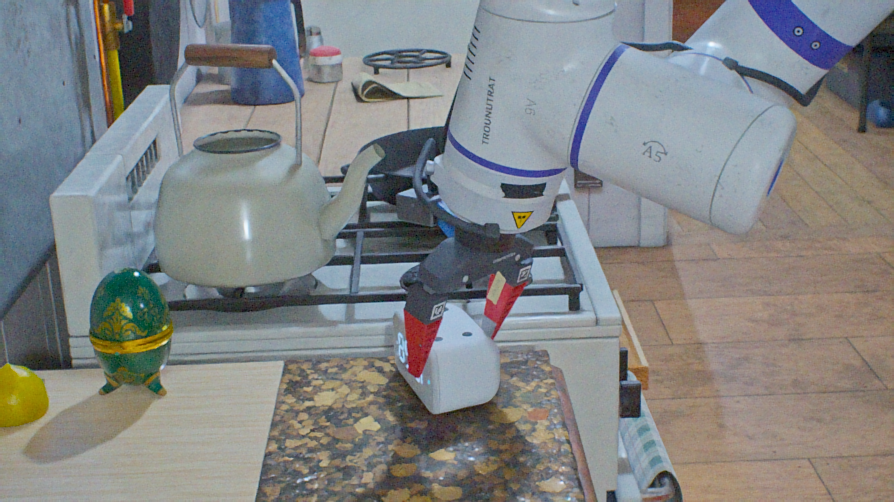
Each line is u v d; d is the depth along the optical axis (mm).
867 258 4069
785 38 1005
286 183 1351
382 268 1495
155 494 1003
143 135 1519
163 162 1631
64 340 1545
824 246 4186
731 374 3308
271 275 1350
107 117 1677
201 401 1155
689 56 999
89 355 1327
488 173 995
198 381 1195
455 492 997
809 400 3156
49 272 1495
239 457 1054
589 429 1370
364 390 1172
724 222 934
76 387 1191
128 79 1822
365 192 1686
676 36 6799
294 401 1156
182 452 1066
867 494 2734
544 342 1336
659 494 1487
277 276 1353
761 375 3297
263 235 1335
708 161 913
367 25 3219
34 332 1430
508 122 969
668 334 3561
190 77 2470
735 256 4126
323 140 2106
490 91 965
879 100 5656
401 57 2625
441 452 1058
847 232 4306
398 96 2327
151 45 1804
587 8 931
